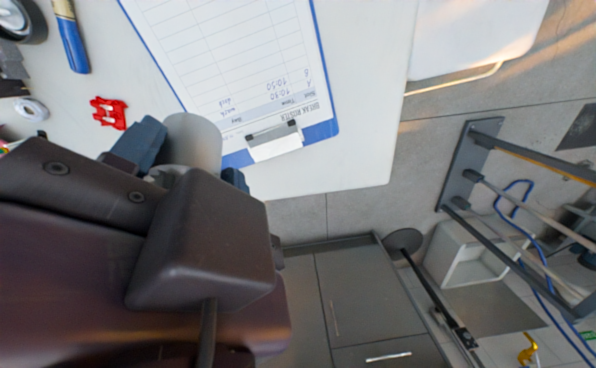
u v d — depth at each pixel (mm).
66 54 244
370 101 331
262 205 77
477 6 580
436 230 1620
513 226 1445
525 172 1406
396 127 362
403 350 902
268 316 74
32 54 256
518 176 1420
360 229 1543
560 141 1295
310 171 391
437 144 1211
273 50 276
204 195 56
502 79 1044
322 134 349
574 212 1580
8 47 242
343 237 1572
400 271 1860
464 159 1256
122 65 271
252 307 71
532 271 1745
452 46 628
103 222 54
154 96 295
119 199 59
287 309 84
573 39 976
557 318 1437
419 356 879
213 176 64
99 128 310
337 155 378
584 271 1703
